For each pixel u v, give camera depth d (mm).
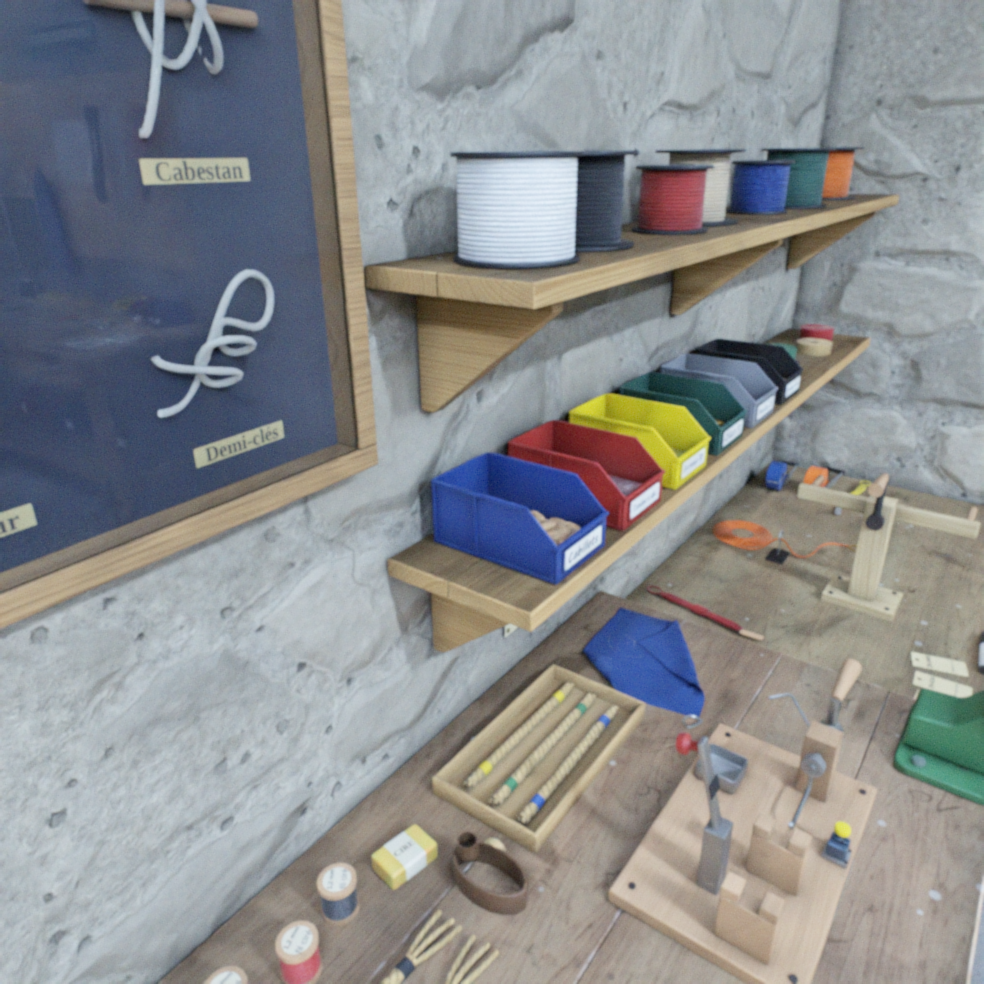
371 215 815
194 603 747
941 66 1833
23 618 567
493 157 742
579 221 908
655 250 919
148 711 734
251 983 818
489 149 947
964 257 1930
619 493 1011
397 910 893
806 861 882
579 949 848
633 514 1039
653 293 1423
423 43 819
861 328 2123
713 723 1178
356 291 757
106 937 757
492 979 819
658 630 1405
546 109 1023
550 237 783
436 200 891
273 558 816
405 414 935
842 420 2235
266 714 862
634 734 1157
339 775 996
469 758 1102
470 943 845
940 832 991
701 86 1382
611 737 1145
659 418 1260
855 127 1975
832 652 1474
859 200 1731
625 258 854
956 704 1104
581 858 956
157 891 796
